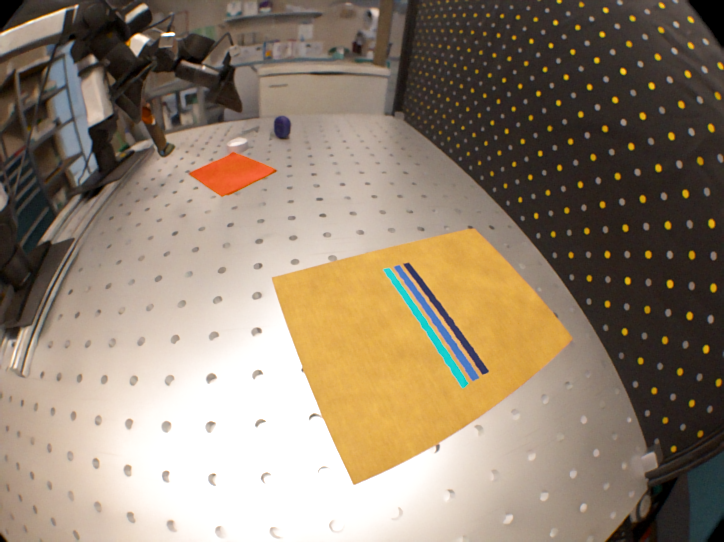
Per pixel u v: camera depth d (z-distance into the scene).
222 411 0.218
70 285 0.282
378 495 0.182
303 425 0.220
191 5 1.907
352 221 0.423
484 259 0.390
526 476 0.187
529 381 0.259
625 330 0.253
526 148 0.404
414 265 0.367
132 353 0.238
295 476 0.188
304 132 0.713
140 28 0.209
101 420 0.184
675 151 0.128
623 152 0.214
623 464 0.172
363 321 0.300
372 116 0.898
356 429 0.221
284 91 1.455
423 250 0.389
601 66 0.184
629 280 0.245
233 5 2.087
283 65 1.402
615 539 0.250
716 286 0.099
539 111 0.344
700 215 0.114
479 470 0.196
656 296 0.200
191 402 0.217
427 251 0.389
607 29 0.132
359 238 0.396
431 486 0.188
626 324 0.252
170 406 0.210
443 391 0.250
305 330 0.286
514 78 0.369
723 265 0.086
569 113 0.284
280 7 2.409
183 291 0.305
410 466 0.201
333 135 0.704
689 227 0.136
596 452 0.193
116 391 0.204
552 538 0.132
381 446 0.212
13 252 0.172
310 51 2.948
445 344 0.287
